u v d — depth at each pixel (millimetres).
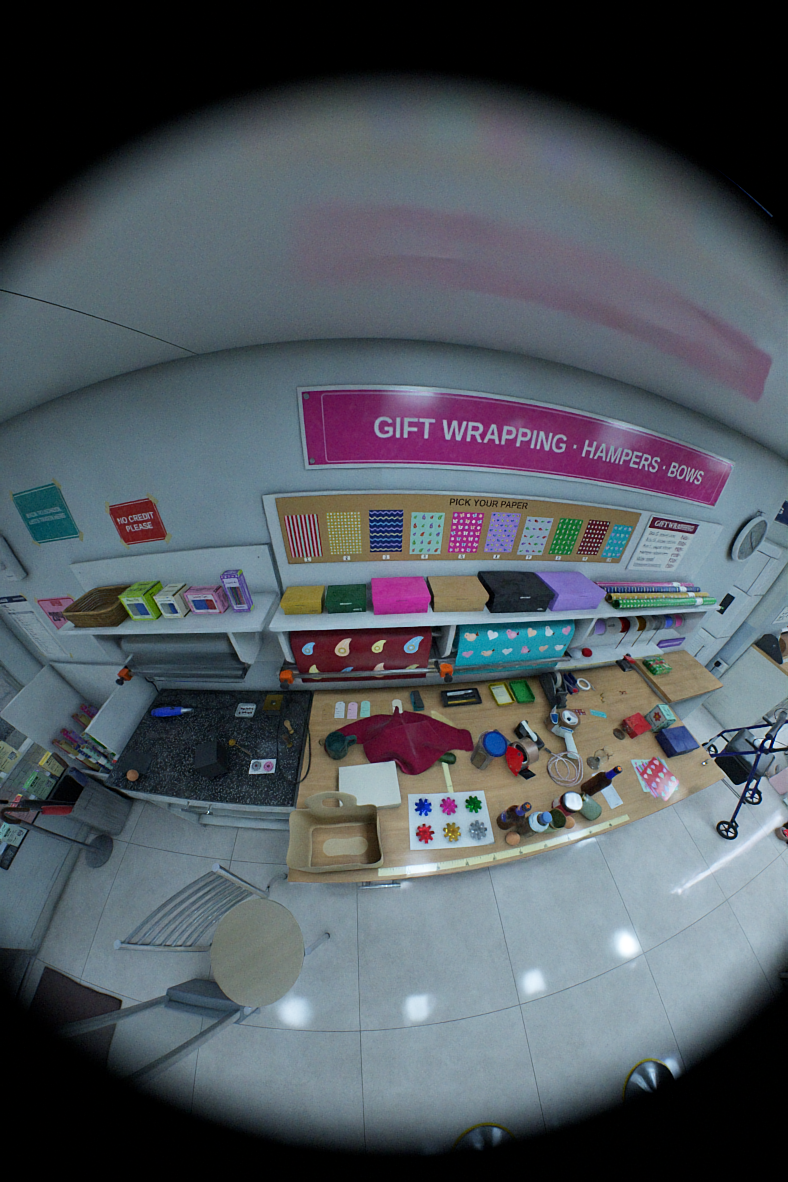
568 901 1032
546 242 164
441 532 802
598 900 1004
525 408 606
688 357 304
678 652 1410
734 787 1328
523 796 862
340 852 719
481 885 1158
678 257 121
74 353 276
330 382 553
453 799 856
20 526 610
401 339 505
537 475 722
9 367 214
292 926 750
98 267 131
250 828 1368
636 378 497
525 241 169
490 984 765
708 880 914
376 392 571
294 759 979
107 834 1144
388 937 963
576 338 380
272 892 1098
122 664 1078
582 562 912
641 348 340
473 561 880
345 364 531
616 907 953
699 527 836
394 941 948
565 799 750
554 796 850
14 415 409
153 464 605
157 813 1334
